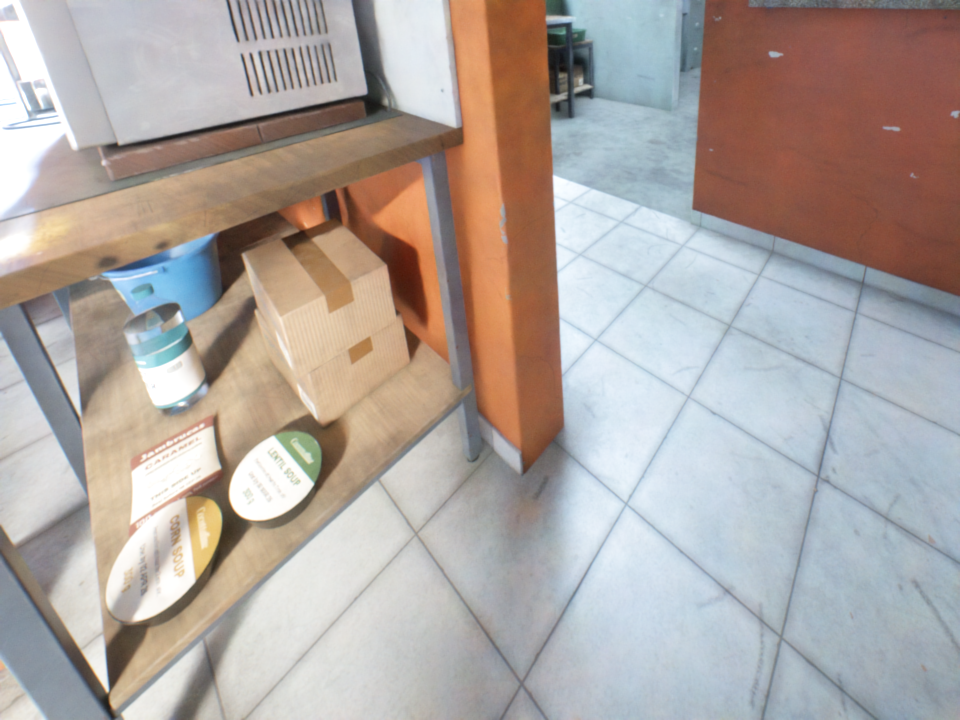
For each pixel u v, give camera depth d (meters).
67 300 1.381
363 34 0.929
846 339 1.341
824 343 1.328
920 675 0.694
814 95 1.537
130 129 0.597
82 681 0.516
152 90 0.607
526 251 0.863
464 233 0.893
